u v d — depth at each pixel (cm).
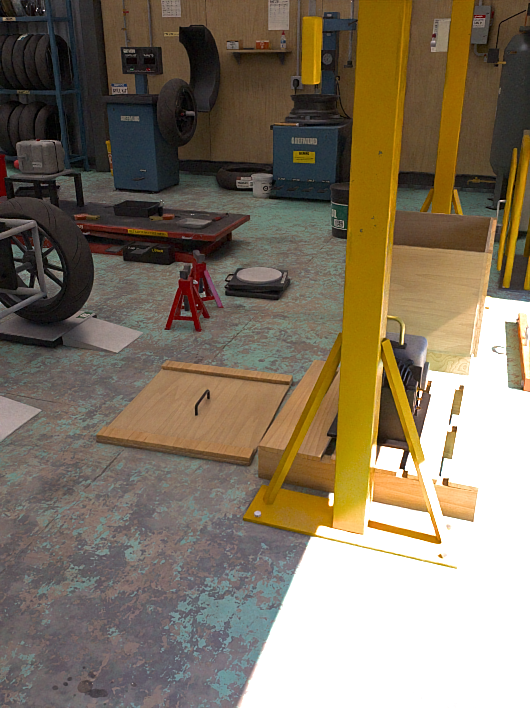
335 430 225.2
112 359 310.1
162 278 418.8
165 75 717.5
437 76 630.0
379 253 161.2
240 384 284.3
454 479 201.6
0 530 200.4
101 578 182.2
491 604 173.4
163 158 663.8
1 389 283.1
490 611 171.3
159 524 202.8
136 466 230.9
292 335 335.5
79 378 292.4
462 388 259.1
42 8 725.0
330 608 172.3
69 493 217.0
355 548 192.9
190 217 481.6
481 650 160.2
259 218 565.1
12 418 258.5
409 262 282.1
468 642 162.4
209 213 493.1
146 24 702.6
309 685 151.5
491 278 417.5
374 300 166.3
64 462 233.2
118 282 411.8
